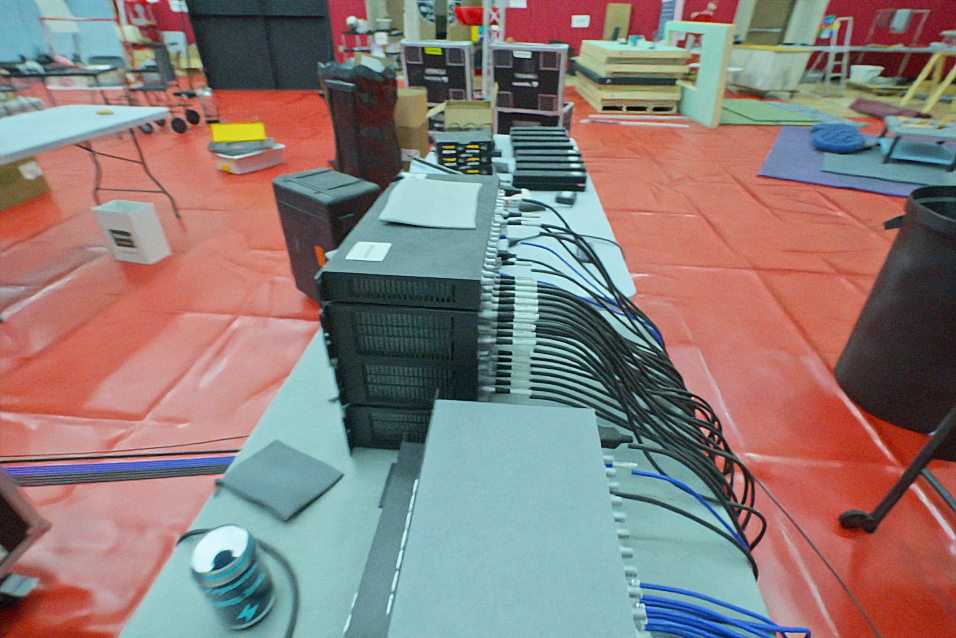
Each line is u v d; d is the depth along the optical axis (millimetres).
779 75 8694
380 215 755
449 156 1810
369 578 505
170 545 1401
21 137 2524
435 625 383
